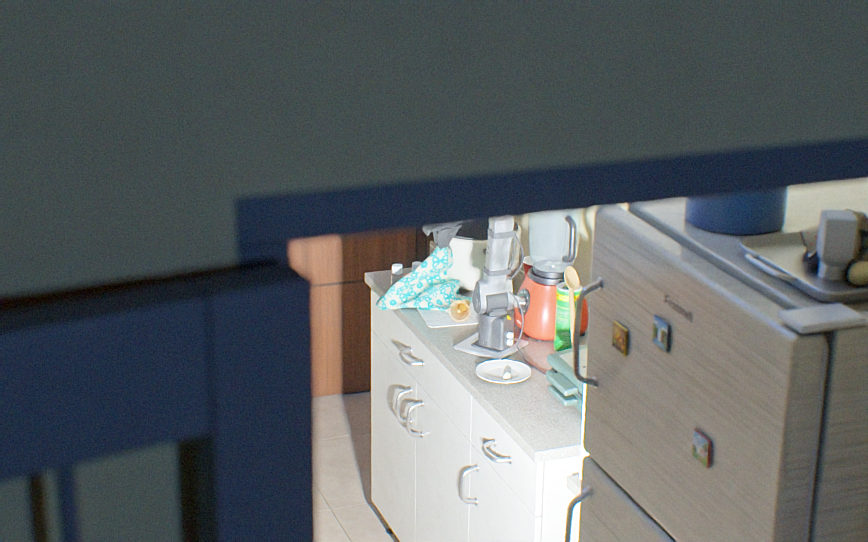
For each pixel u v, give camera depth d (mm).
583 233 4244
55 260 911
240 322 898
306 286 915
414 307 4187
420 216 991
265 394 922
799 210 2472
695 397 2232
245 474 932
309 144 946
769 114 1065
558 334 3896
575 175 1024
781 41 1049
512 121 993
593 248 2503
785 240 2293
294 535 965
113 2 874
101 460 964
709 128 1051
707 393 2197
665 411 2326
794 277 2106
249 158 935
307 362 931
